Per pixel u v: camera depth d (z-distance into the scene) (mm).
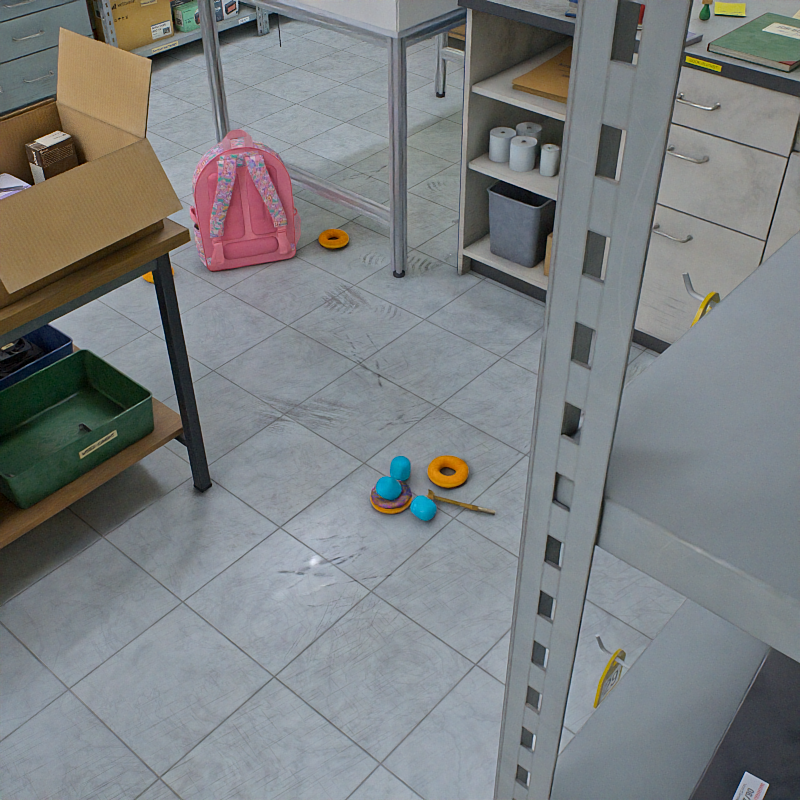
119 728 1956
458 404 2722
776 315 500
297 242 3308
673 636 735
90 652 2097
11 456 2274
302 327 3013
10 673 2058
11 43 4045
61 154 2018
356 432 2636
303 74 4582
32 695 2017
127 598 2208
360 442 2605
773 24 2384
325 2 2811
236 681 2038
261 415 2693
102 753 1915
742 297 512
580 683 2027
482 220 3185
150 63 1833
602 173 351
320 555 2301
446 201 3623
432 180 3752
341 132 4090
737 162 2364
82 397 2438
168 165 3869
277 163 3092
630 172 312
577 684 2025
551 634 469
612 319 347
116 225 1831
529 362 2867
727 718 682
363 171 3815
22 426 2355
